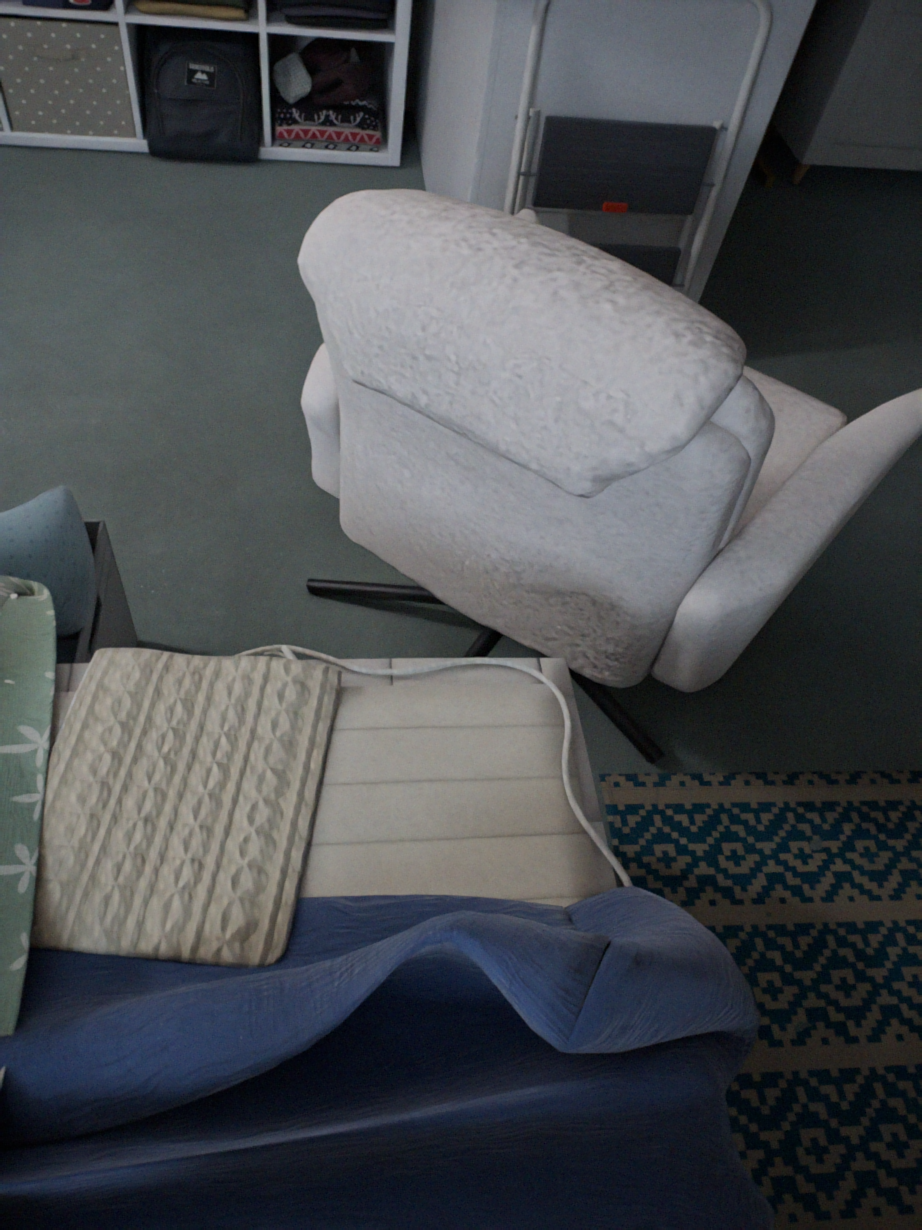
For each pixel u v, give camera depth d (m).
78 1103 0.639
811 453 1.382
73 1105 0.639
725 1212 0.684
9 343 2.196
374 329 1.031
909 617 1.933
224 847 0.813
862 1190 1.257
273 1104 0.675
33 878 0.771
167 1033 0.653
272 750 0.877
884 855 1.576
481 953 0.635
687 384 0.892
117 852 0.800
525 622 1.401
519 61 1.850
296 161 2.892
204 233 2.581
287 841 0.824
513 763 0.908
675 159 1.970
